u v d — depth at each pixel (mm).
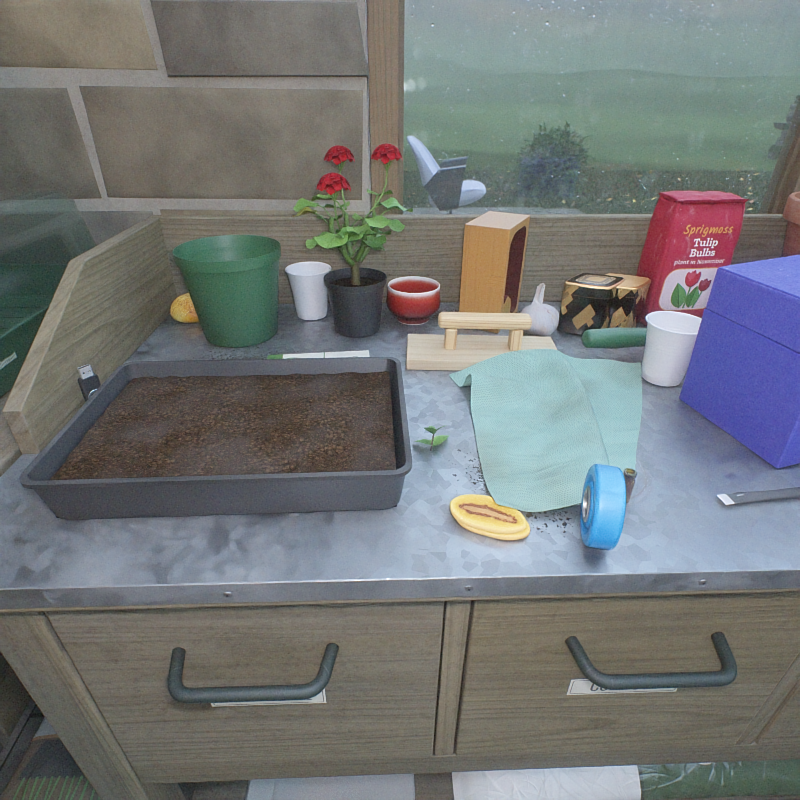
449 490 459
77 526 419
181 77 721
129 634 450
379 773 608
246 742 554
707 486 465
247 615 442
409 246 816
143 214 809
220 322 684
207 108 739
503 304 740
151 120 744
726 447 517
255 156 773
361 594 383
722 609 460
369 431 472
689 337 576
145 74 718
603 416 560
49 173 776
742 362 502
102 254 619
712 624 472
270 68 714
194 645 461
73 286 561
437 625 458
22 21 678
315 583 375
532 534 414
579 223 806
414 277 804
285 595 380
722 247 723
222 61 706
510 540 408
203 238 729
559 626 465
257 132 756
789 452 477
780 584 394
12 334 594
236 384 547
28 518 426
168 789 675
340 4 680
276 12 681
